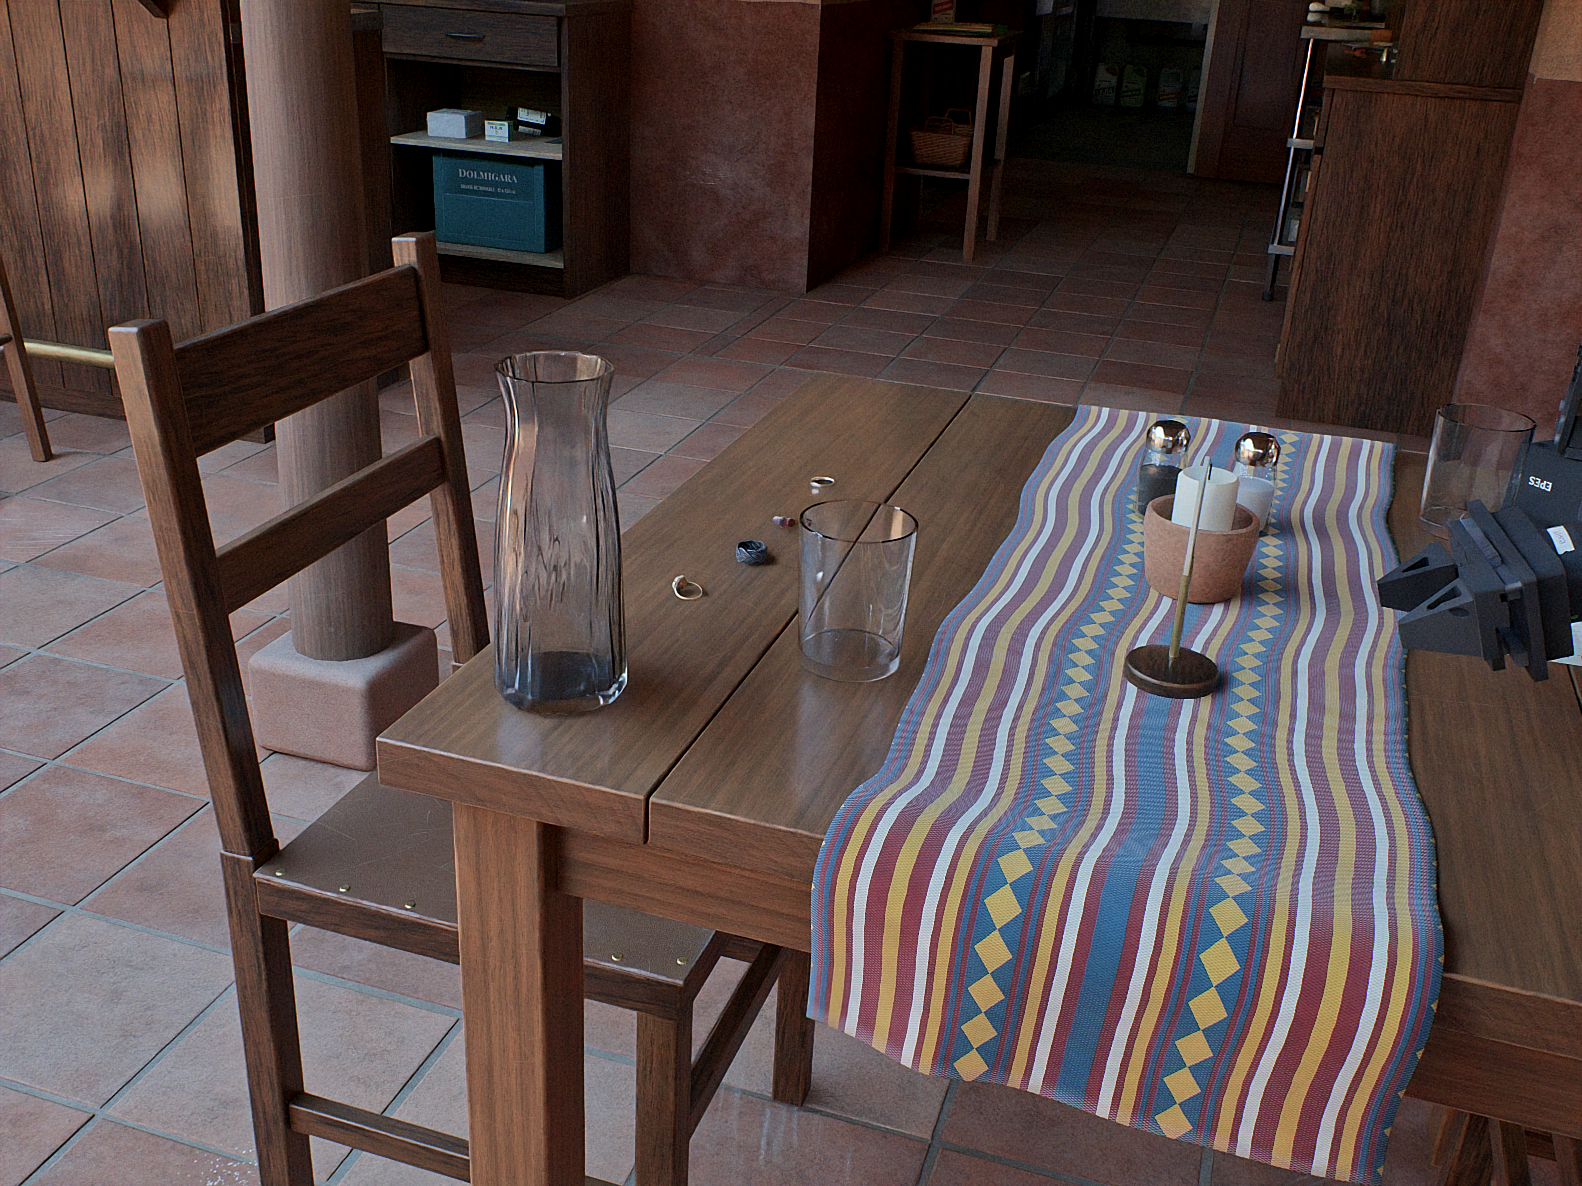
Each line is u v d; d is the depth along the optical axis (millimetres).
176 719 2402
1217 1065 753
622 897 936
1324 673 1018
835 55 5114
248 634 2688
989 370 4484
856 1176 1600
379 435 2198
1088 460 1398
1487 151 3776
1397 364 4028
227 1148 1595
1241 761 906
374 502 1409
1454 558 929
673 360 4414
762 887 900
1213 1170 1632
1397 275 3947
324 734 2265
